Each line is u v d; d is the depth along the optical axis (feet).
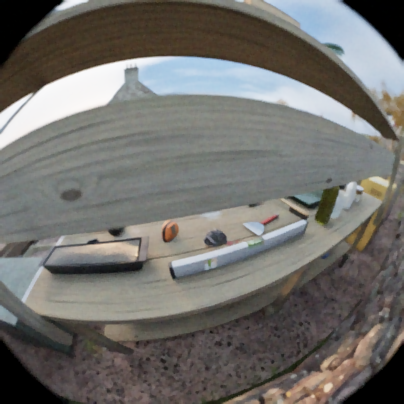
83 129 0.349
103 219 0.506
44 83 0.401
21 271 1.609
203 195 0.586
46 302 0.805
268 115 0.503
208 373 1.759
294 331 2.327
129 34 0.347
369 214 1.962
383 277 1.924
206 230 2.080
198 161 0.518
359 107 0.947
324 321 2.270
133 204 0.519
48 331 0.634
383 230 4.521
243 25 0.348
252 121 0.500
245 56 0.646
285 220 2.162
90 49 0.348
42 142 0.303
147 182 0.499
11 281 1.259
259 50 0.550
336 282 3.196
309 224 1.991
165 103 0.398
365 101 0.726
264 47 0.508
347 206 2.184
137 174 0.476
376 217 2.370
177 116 0.428
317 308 2.683
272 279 1.251
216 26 0.371
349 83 0.576
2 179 0.260
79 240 1.838
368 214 1.969
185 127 0.452
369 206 2.245
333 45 0.462
